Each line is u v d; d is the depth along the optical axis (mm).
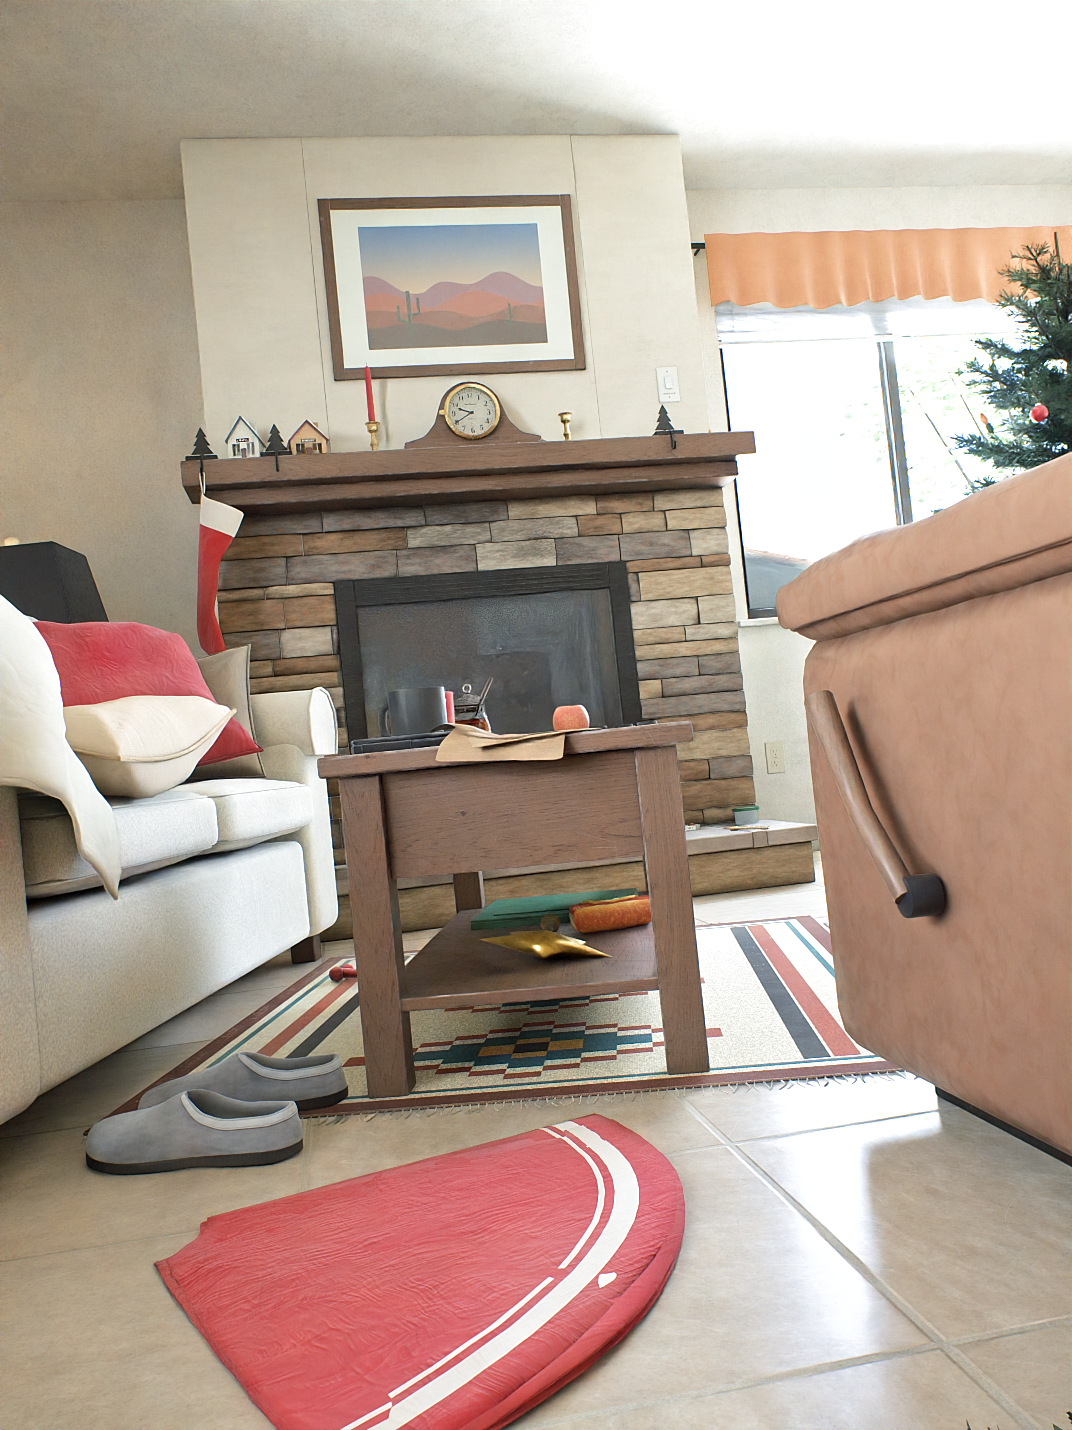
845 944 1356
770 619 4237
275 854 2511
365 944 1579
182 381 3965
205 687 2526
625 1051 1690
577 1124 1370
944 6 3339
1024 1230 992
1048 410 3297
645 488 3739
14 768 1279
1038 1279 905
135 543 3913
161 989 1851
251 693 3541
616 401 3807
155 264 3970
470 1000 1574
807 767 4263
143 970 1792
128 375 3937
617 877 3290
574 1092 1511
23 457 3868
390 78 3421
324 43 3227
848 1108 1355
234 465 3370
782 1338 855
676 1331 881
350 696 3585
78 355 3913
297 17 3105
